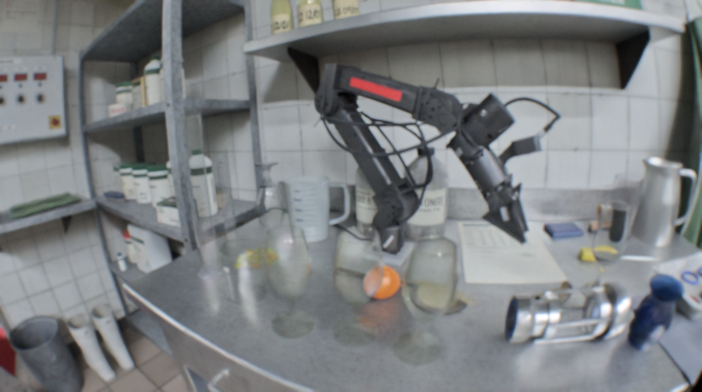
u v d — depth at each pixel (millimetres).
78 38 1106
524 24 409
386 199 502
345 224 734
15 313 743
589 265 282
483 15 410
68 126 1112
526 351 195
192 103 725
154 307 389
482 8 398
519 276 344
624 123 356
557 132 493
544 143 519
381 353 274
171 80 657
